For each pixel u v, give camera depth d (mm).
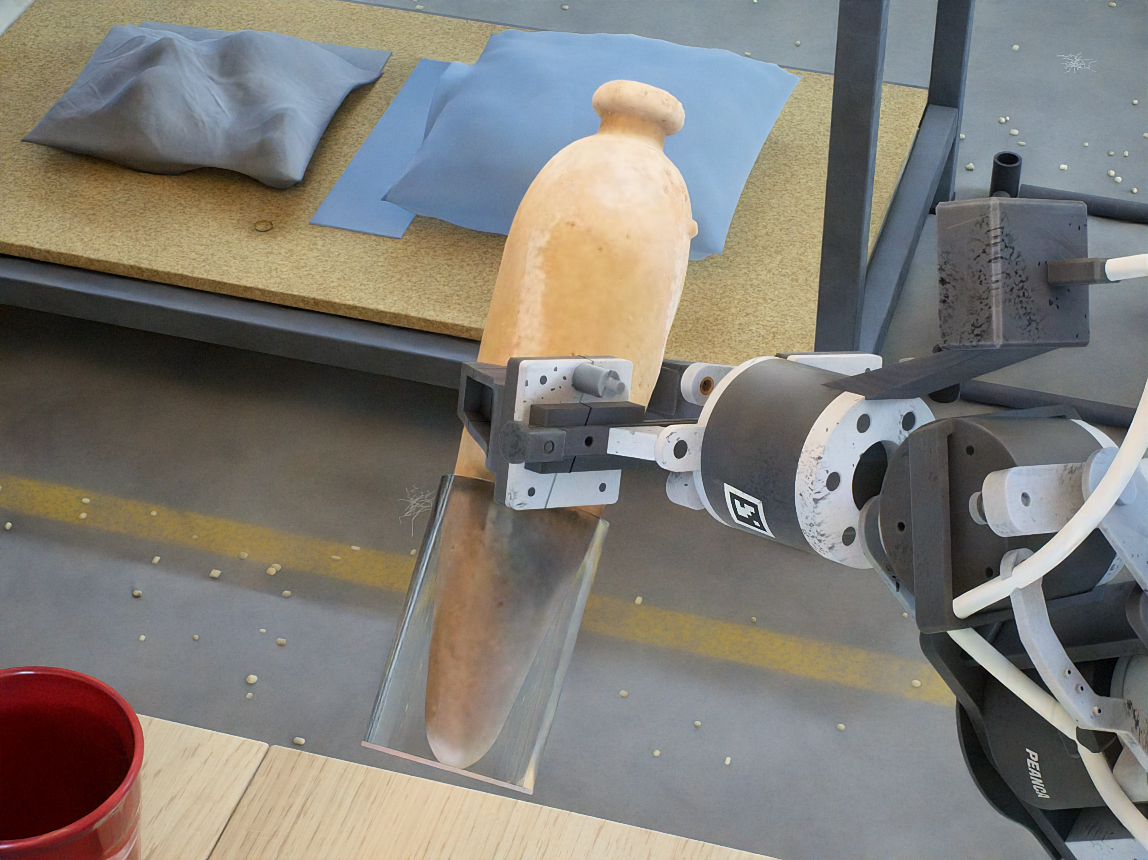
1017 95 3333
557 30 3471
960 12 2928
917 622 699
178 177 2853
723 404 763
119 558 2606
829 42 3444
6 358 2879
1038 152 3222
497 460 761
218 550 2616
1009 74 3376
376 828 1141
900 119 2949
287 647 2500
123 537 2632
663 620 2530
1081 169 3190
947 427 698
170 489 2694
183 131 2816
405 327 2925
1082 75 3373
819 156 2886
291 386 2836
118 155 2834
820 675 2468
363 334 2648
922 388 734
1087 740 707
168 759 1176
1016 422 703
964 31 2941
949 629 690
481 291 2676
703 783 2354
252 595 2561
